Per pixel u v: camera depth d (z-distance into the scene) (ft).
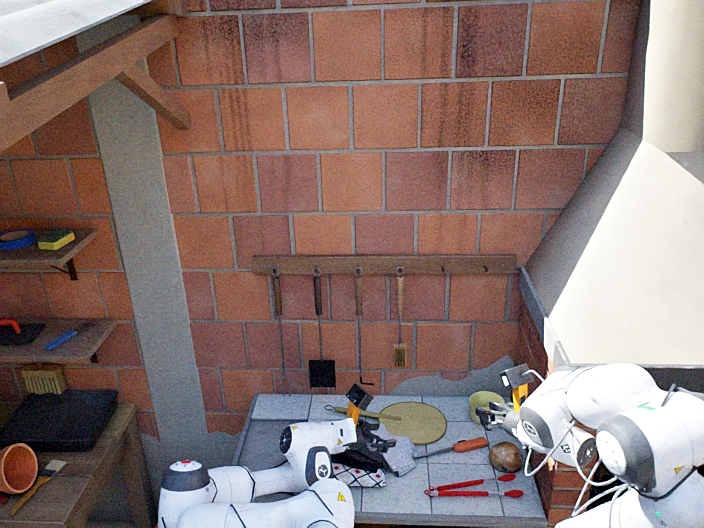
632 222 4.798
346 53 5.626
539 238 6.264
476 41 5.490
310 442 5.204
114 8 4.223
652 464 2.993
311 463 5.110
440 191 6.126
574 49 5.470
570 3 5.314
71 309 7.048
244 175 6.203
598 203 5.450
